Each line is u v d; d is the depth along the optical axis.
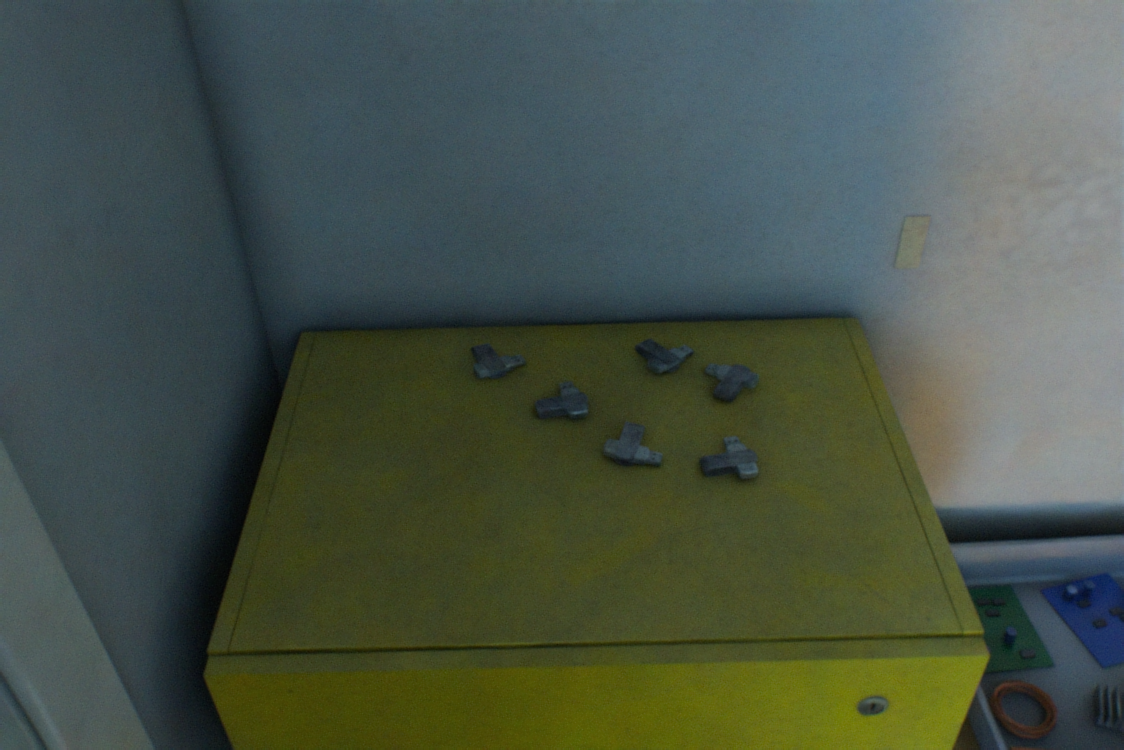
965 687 0.754
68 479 0.626
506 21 0.856
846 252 1.005
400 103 0.900
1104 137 0.931
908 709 0.771
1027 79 0.895
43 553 0.568
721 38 0.868
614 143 0.928
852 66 0.885
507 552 0.808
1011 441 1.170
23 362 0.577
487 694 0.750
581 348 1.006
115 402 0.695
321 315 1.044
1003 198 0.969
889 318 1.057
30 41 0.594
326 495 0.860
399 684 0.741
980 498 1.228
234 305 0.954
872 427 0.910
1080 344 1.082
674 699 0.758
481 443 0.905
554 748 0.798
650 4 0.849
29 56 0.592
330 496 0.859
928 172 0.951
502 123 0.914
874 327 1.064
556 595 0.774
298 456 0.897
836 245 1.000
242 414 0.970
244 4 0.844
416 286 1.023
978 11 0.856
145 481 0.741
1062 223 0.988
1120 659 1.122
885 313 1.053
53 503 0.607
